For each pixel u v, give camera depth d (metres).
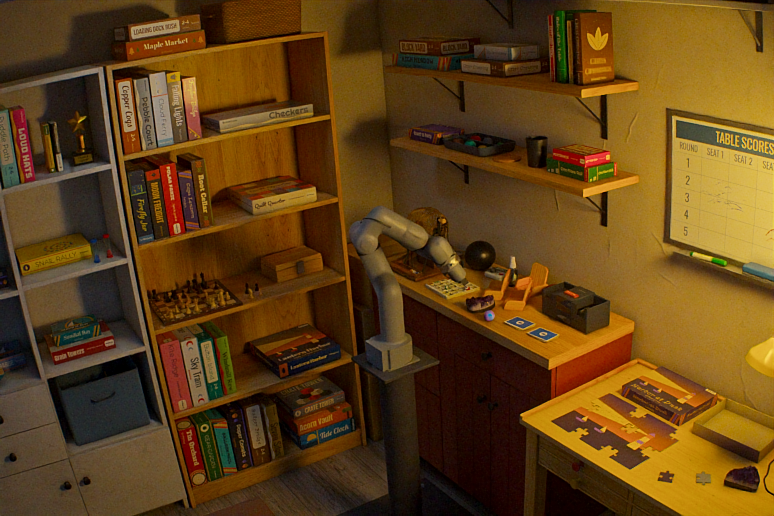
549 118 2.640
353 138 3.499
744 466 1.893
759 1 1.686
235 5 2.703
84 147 2.644
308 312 3.592
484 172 3.042
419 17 3.132
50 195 2.807
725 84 1.964
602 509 2.744
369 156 3.570
